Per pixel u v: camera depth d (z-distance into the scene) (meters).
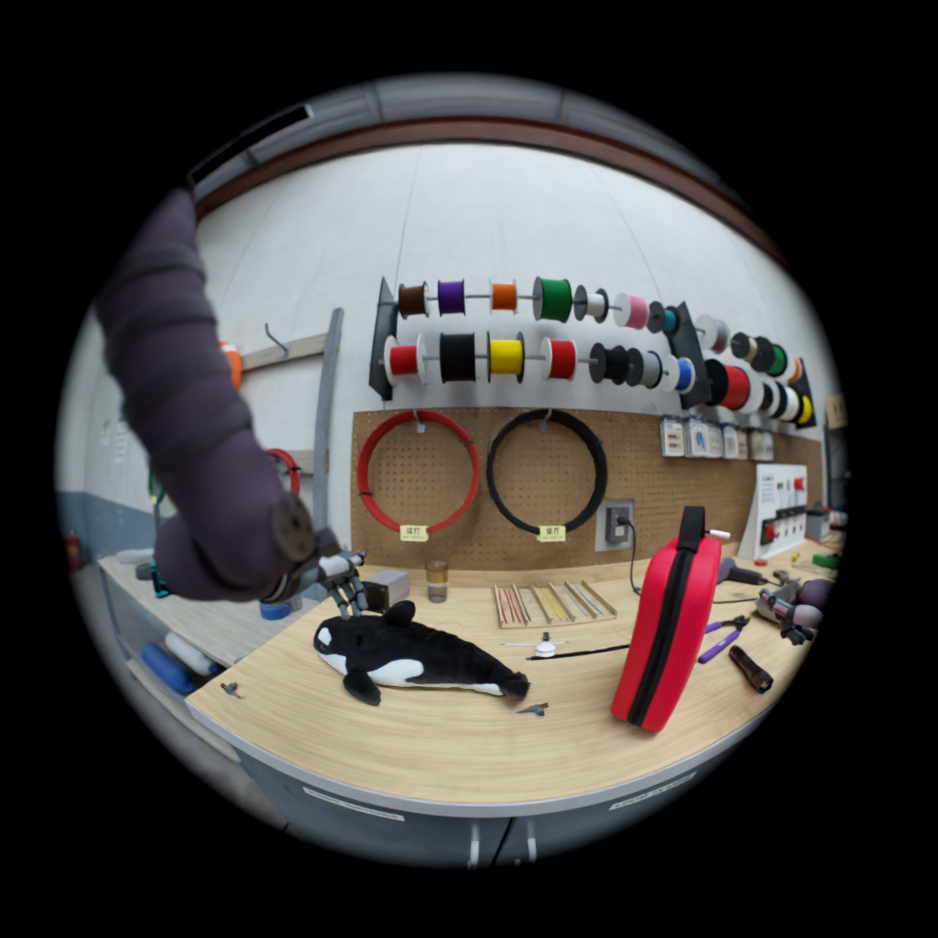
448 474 0.856
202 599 0.127
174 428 0.082
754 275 0.758
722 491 0.753
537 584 0.805
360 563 0.357
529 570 0.812
